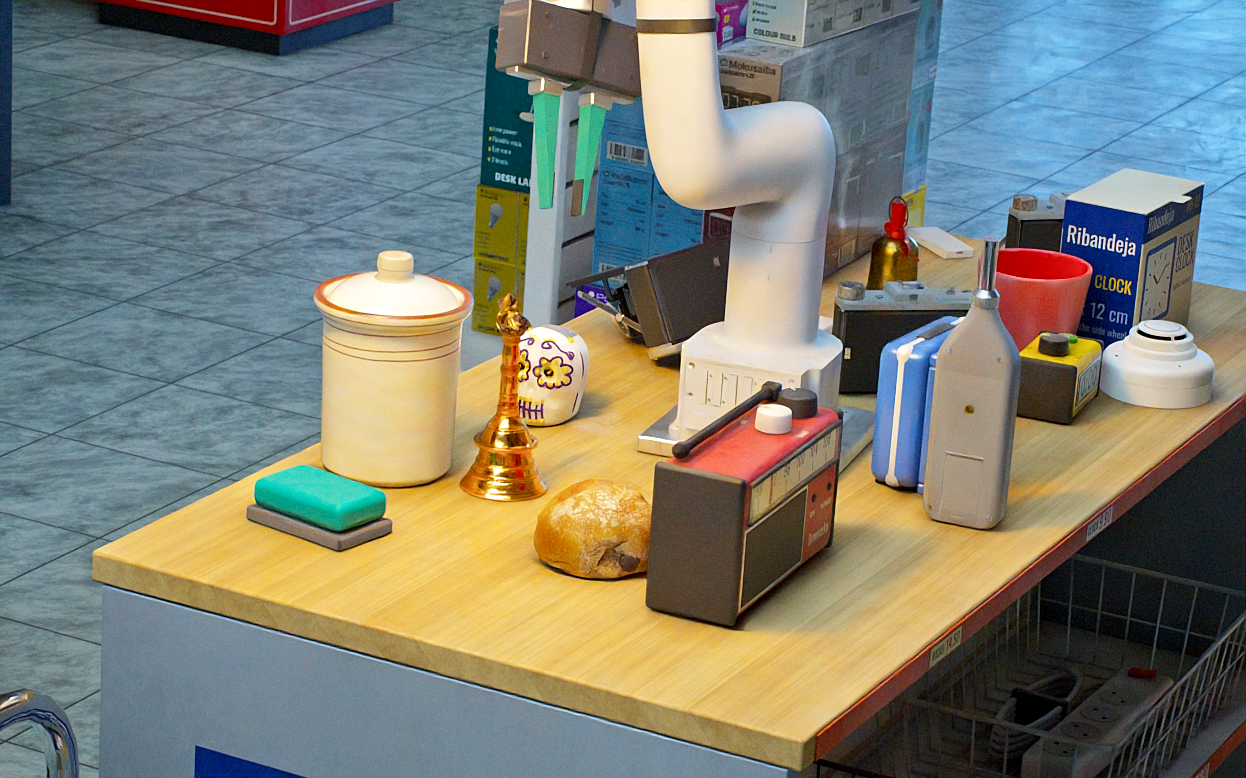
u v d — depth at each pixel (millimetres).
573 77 3059
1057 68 8742
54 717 2593
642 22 2852
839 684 2524
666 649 2566
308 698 2619
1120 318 3314
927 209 7368
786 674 2536
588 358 3040
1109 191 3345
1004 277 3220
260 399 5913
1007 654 3578
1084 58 8872
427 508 2817
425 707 2571
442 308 2830
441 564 2701
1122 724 3394
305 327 6312
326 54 8383
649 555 2621
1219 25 9369
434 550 2728
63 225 6842
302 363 6113
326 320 2840
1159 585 3680
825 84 3414
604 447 2986
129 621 2682
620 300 3259
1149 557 3677
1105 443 3080
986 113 8232
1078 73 8703
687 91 2834
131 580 2671
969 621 2679
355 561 2695
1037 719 3440
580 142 3085
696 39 2825
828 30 3404
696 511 2593
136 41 8388
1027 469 3001
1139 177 3404
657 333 3184
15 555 5164
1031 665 3628
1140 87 8597
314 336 6265
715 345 2978
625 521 2687
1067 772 3292
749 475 2591
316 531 2721
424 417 2841
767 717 2459
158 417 5792
